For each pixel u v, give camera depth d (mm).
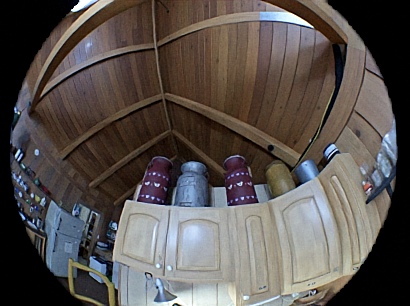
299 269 238
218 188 1149
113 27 810
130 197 3411
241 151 1824
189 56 1526
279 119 1057
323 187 423
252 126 1404
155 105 2940
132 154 2934
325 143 578
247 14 531
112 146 2407
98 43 840
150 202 747
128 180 3293
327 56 292
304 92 686
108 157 2411
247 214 649
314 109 678
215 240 544
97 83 1394
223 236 557
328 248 187
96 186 2297
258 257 429
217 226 613
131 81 2025
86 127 1615
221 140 2104
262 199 1020
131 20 958
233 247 513
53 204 626
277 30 480
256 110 1243
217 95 1604
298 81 675
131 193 3461
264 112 1170
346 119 329
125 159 2793
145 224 595
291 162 1039
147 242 507
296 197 545
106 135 2148
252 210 666
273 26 473
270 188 837
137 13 890
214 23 832
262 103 1130
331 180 360
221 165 2546
